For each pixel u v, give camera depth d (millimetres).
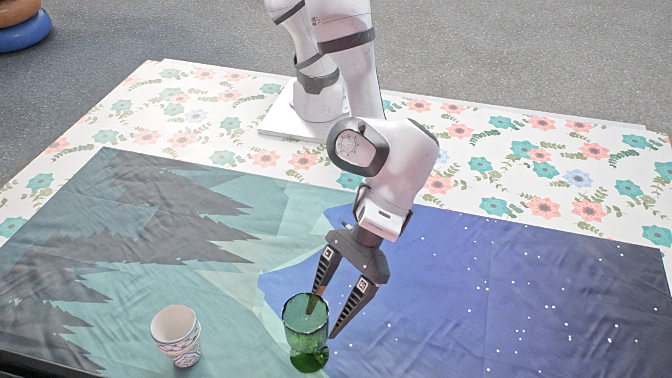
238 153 1364
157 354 933
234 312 997
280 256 1100
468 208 1205
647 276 1056
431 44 3587
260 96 1570
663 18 3846
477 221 1173
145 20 3892
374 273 808
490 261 1086
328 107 1420
